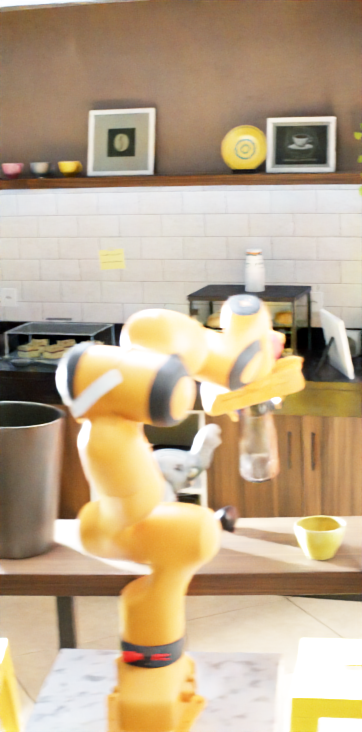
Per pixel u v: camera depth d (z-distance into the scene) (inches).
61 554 102.24
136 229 214.51
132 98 209.78
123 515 78.73
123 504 77.71
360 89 197.32
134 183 204.56
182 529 81.47
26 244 221.72
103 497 77.82
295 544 102.55
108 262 217.31
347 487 186.47
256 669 91.52
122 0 204.18
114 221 215.49
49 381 197.26
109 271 217.73
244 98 203.68
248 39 201.34
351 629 181.28
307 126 198.38
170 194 211.24
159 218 212.77
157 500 79.21
